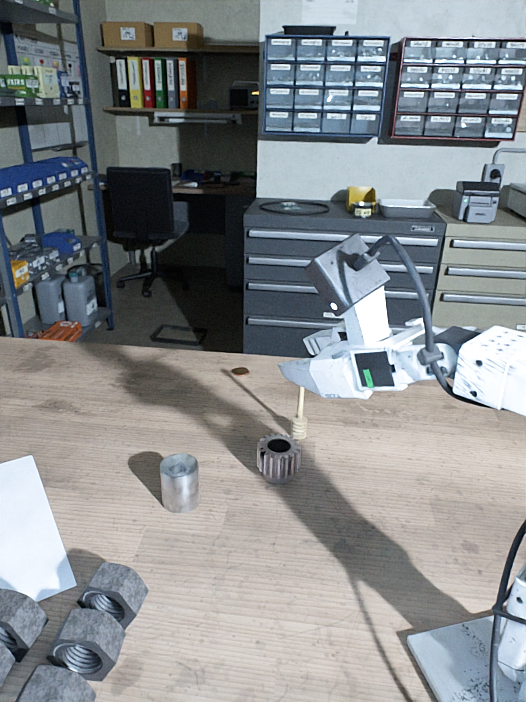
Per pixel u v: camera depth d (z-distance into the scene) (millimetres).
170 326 3240
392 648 415
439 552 505
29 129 2871
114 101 4016
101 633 375
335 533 524
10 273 2103
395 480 600
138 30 3546
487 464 630
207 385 789
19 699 330
